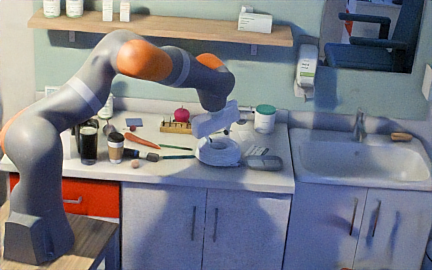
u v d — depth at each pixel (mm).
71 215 2471
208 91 2469
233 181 2608
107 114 2975
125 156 2718
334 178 2724
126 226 2728
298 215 2809
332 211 2798
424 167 2886
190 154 2772
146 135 2890
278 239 2737
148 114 3072
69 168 2602
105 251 2357
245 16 2769
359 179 2730
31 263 2192
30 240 2152
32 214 2176
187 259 2790
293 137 3019
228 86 2503
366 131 2907
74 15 2790
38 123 2110
